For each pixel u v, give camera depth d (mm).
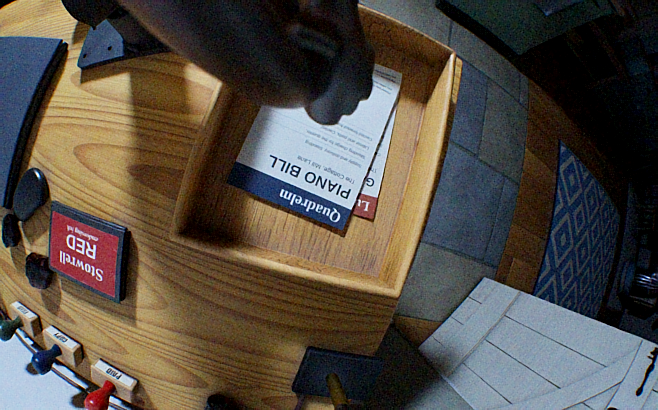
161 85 201
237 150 213
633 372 200
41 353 136
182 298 218
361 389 242
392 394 465
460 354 861
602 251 1458
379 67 227
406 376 557
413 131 238
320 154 222
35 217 180
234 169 210
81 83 181
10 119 139
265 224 221
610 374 281
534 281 1232
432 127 215
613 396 218
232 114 210
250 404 236
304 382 231
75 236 181
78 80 180
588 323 492
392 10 978
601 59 1111
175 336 219
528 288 1228
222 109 189
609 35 702
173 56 200
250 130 210
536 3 562
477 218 1110
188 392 224
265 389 237
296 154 219
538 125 1171
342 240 233
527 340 677
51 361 144
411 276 1068
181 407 223
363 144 227
